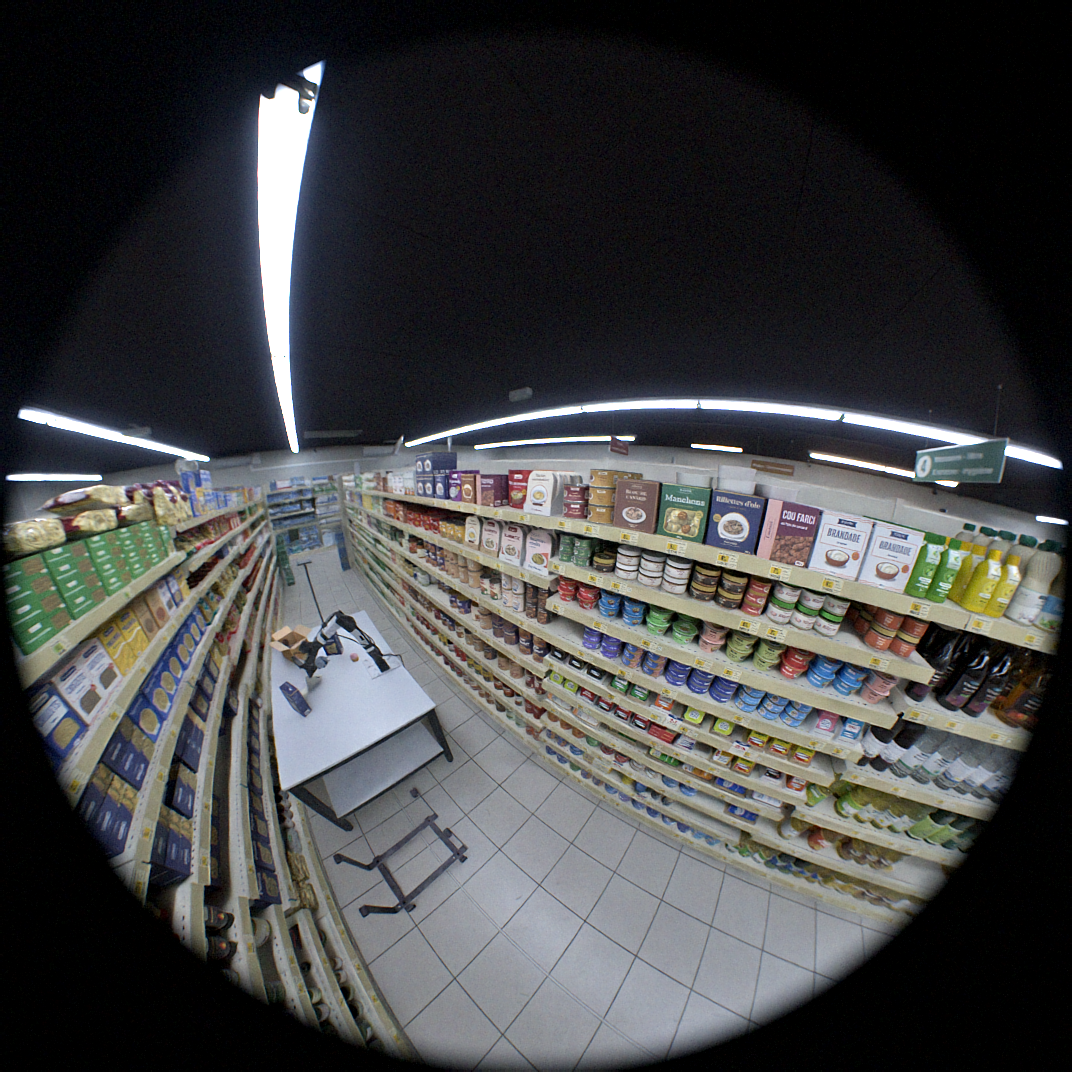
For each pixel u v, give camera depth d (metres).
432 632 2.227
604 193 0.351
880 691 0.293
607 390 2.486
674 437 4.908
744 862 0.533
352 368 1.541
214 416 1.449
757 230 0.318
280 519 4.574
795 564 0.455
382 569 3.023
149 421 0.862
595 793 1.134
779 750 0.497
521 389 2.591
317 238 0.367
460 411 3.621
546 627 1.152
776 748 0.506
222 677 0.717
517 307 1.057
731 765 0.622
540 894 0.621
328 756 0.749
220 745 0.546
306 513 5.187
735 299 0.686
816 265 0.324
